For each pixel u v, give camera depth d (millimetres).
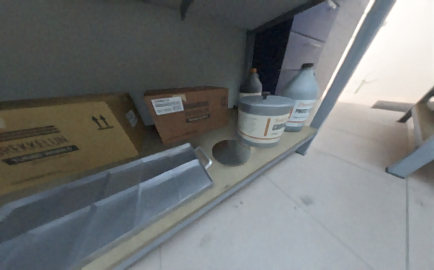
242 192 435
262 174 514
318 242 299
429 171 498
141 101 588
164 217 205
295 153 641
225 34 665
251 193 430
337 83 417
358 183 455
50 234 184
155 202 227
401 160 459
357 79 2387
